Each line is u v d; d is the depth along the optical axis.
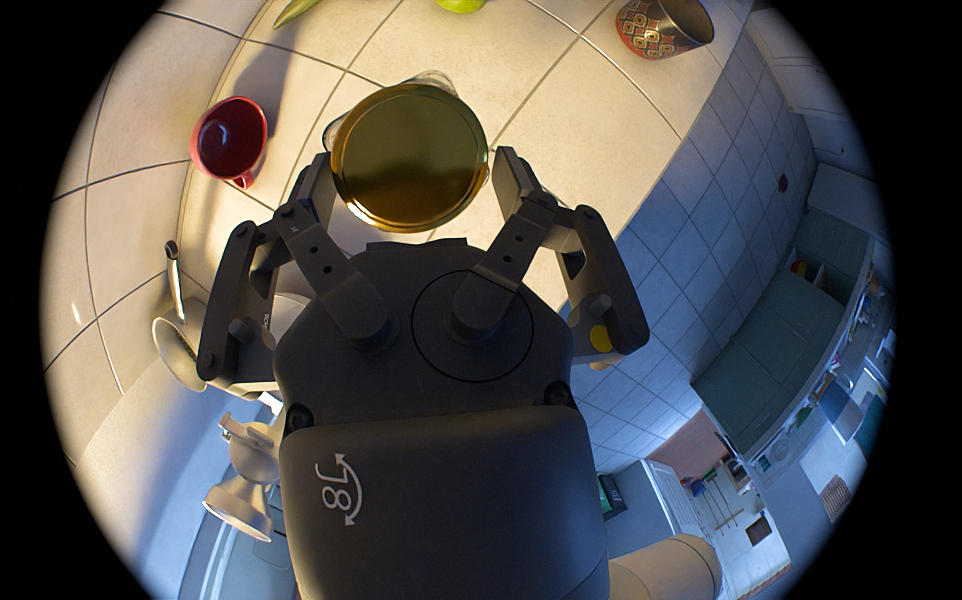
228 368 0.056
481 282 0.066
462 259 0.080
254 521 0.229
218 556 0.864
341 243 0.324
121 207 0.135
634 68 0.223
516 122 0.267
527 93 0.250
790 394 0.908
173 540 0.322
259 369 0.062
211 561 0.511
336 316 0.058
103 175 0.080
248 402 1.097
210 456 0.711
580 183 0.301
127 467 0.189
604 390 1.726
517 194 0.103
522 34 0.212
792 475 0.770
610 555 1.819
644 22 0.146
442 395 0.061
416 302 0.071
